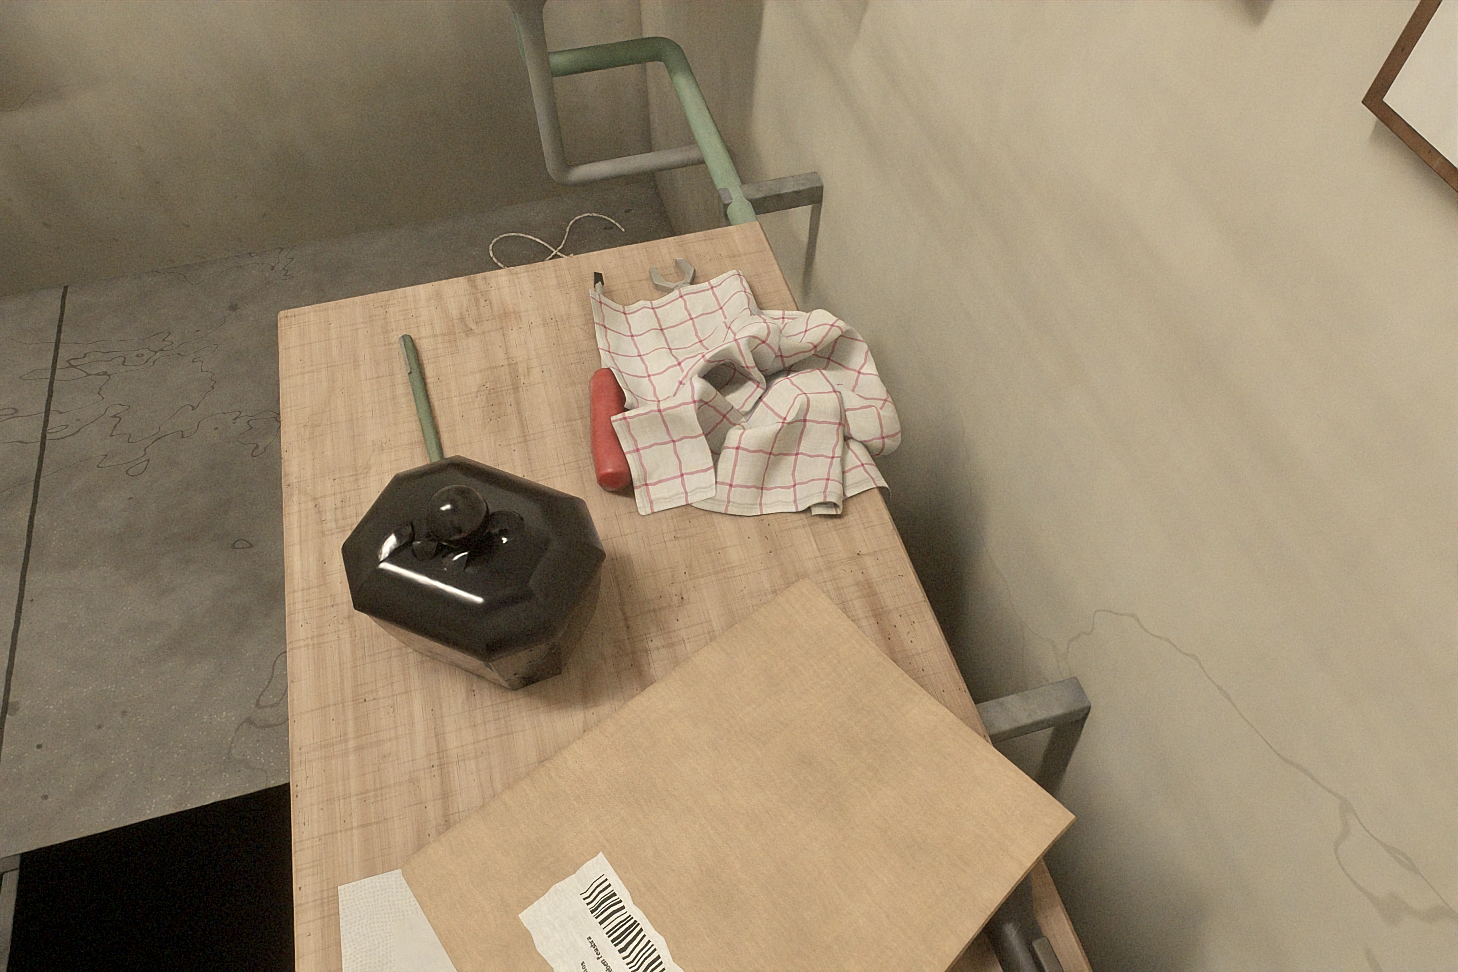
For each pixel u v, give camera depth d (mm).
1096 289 566
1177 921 641
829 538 628
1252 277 442
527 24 1012
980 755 507
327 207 1982
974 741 515
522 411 687
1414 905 432
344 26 1711
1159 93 475
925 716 540
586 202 2105
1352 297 390
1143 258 516
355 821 527
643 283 759
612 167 1185
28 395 1800
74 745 1426
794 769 538
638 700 562
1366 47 359
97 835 1354
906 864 491
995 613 823
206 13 1633
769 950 486
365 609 519
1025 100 594
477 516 502
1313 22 379
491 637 501
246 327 1897
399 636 551
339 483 652
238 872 1327
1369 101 350
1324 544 436
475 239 2039
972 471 802
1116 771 676
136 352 1860
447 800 533
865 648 577
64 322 1903
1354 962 480
